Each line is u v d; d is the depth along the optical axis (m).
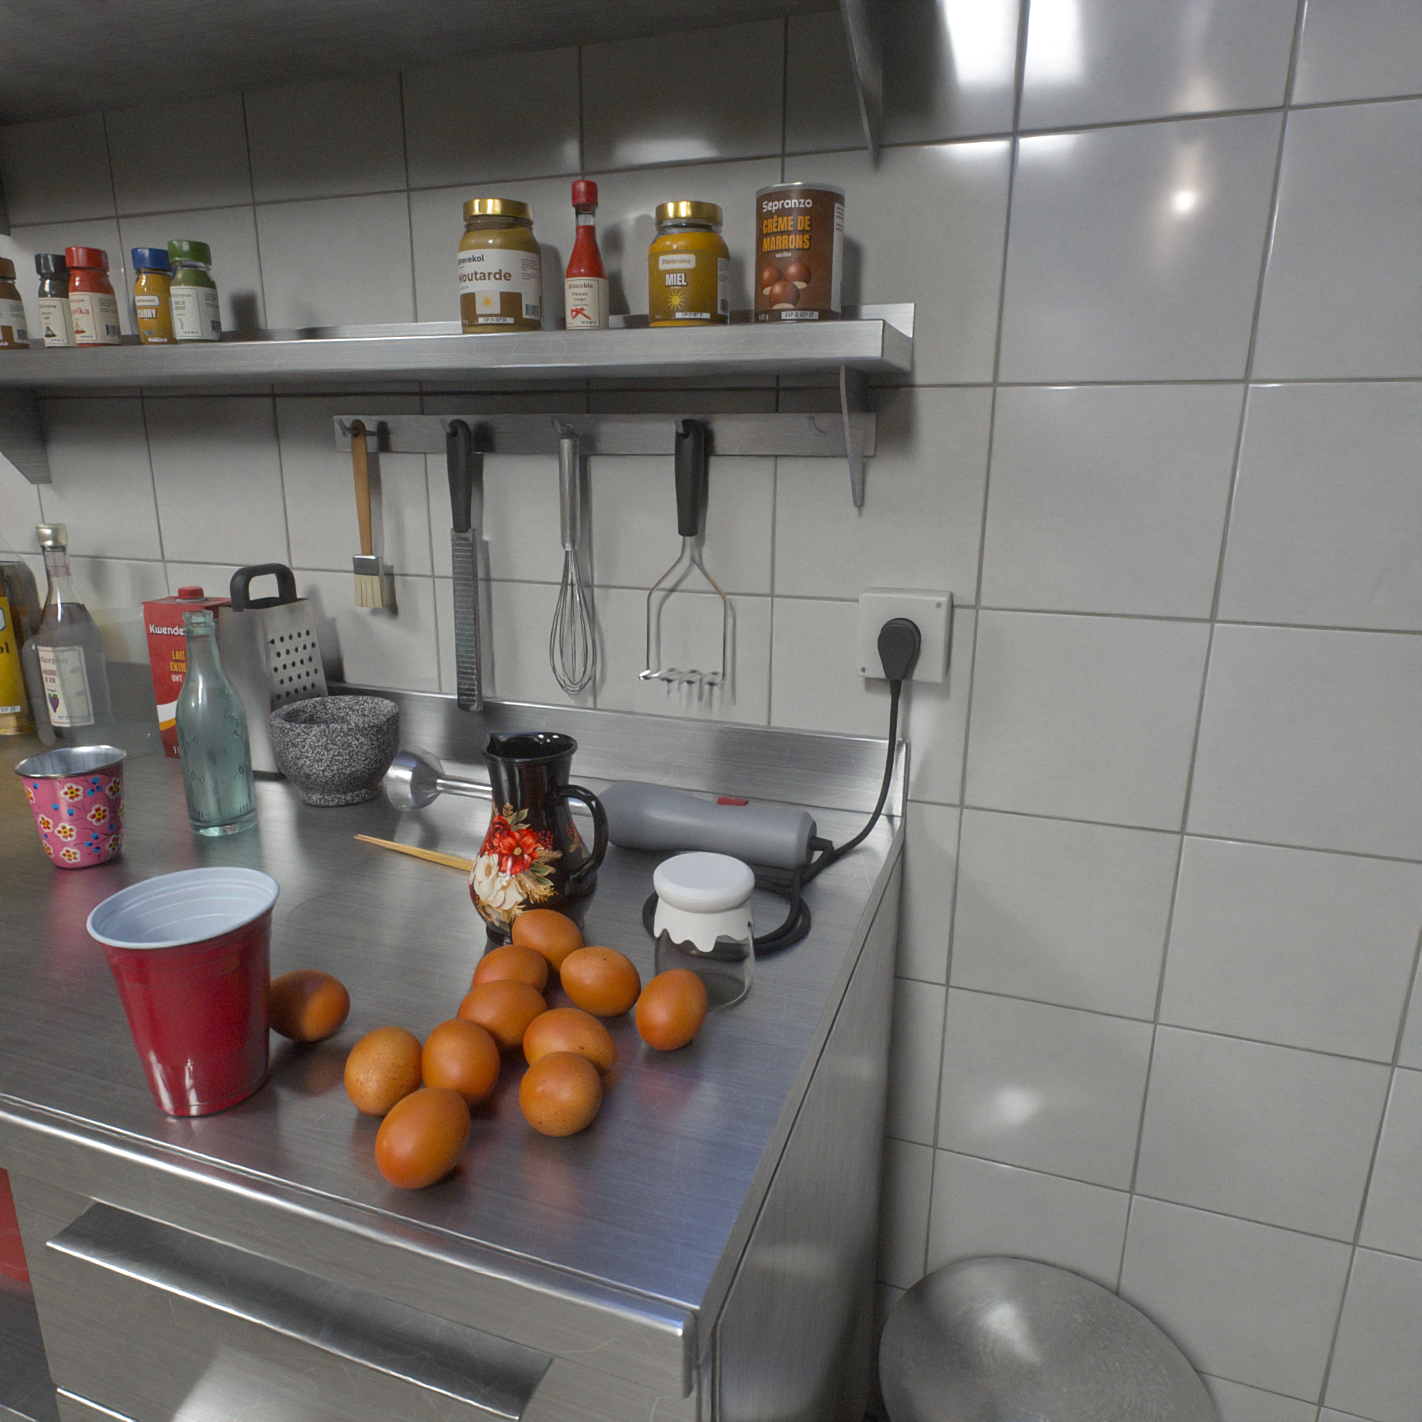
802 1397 0.721
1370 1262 0.963
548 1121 0.516
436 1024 0.638
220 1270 0.530
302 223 1.077
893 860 0.947
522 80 0.958
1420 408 0.783
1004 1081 1.046
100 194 1.157
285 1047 0.613
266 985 0.564
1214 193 0.794
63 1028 0.632
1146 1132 1.007
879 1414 0.927
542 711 1.105
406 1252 0.465
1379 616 0.827
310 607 1.130
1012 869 0.986
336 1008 0.609
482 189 0.999
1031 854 0.976
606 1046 0.570
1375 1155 0.937
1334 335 0.790
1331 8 0.741
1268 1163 0.972
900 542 0.945
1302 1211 0.973
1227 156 0.785
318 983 0.610
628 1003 0.635
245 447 1.175
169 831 0.950
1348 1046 0.920
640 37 0.912
